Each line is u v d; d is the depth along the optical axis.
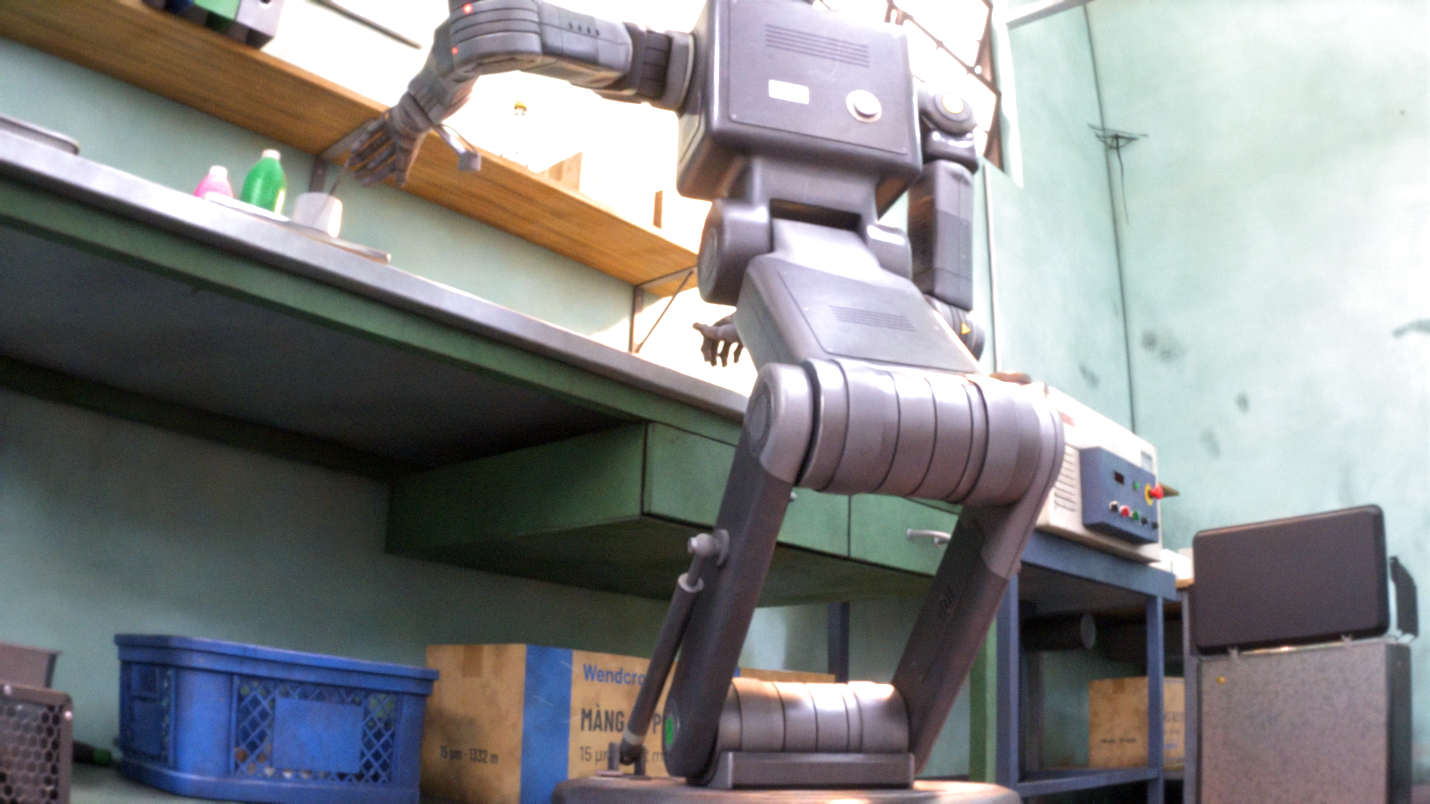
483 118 2.388
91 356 1.471
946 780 3.115
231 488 1.827
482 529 1.770
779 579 2.077
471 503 1.806
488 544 1.798
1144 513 2.980
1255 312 4.663
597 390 1.493
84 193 0.975
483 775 1.598
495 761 1.588
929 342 1.137
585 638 2.377
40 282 1.195
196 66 1.719
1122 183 5.144
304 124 1.929
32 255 1.115
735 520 1.051
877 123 1.397
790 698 1.195
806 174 1.364
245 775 1.215
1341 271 4.409
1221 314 4.776
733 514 1.059
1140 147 5.222
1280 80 4.755
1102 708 3.622
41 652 1.024
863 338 1.105
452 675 1.690
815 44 1.409
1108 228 5.165
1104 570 2.980
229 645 1.213
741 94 1.349
